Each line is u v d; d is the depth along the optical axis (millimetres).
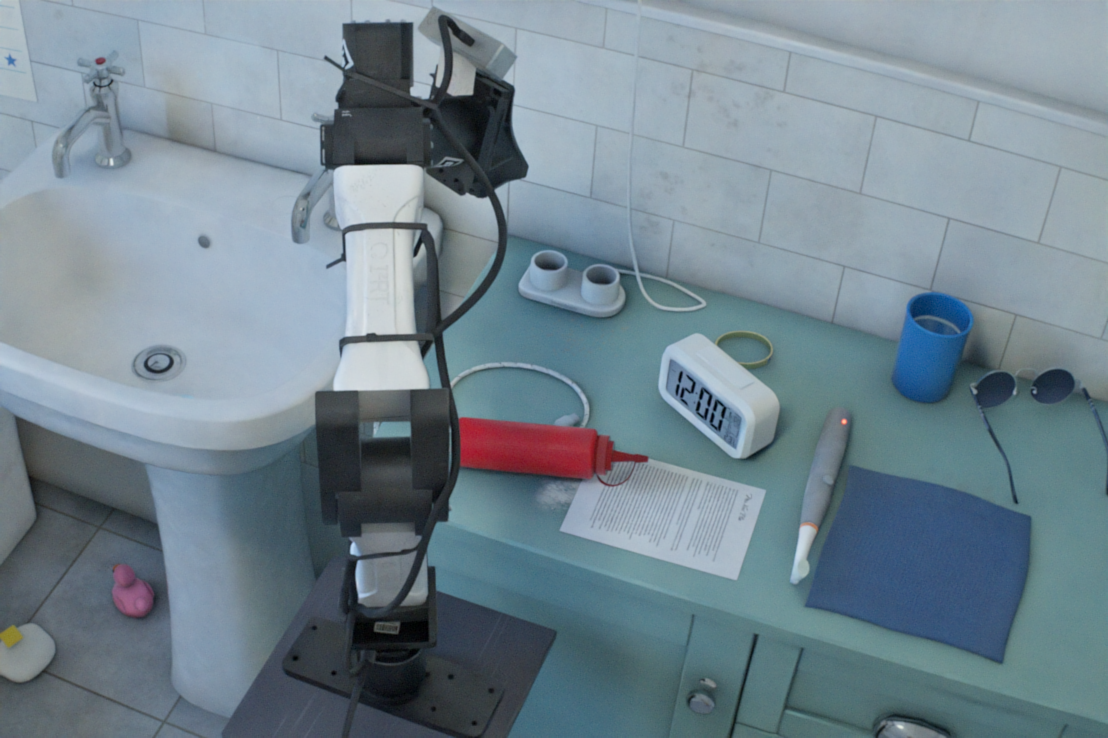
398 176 1112
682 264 1779
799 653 1453
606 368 1672
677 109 1648
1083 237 1555
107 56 1828
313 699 1386
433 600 1332
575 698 1639
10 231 1853
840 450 1558
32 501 2513
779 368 1685
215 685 2246
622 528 1500
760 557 1480
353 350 1051
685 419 1619
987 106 1505
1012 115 1500
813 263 1709
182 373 1824
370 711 1379
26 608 2400
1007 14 1456
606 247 1804
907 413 1640
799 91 1578
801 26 1553
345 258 1139
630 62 1632
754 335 1715
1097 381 1661
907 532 1506
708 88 1617
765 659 1474
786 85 1579
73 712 2257
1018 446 1609
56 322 1876
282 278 1846
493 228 1849
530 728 1707
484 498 1523
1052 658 1395
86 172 1886
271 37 1786
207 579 2105
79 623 2386
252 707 1375
